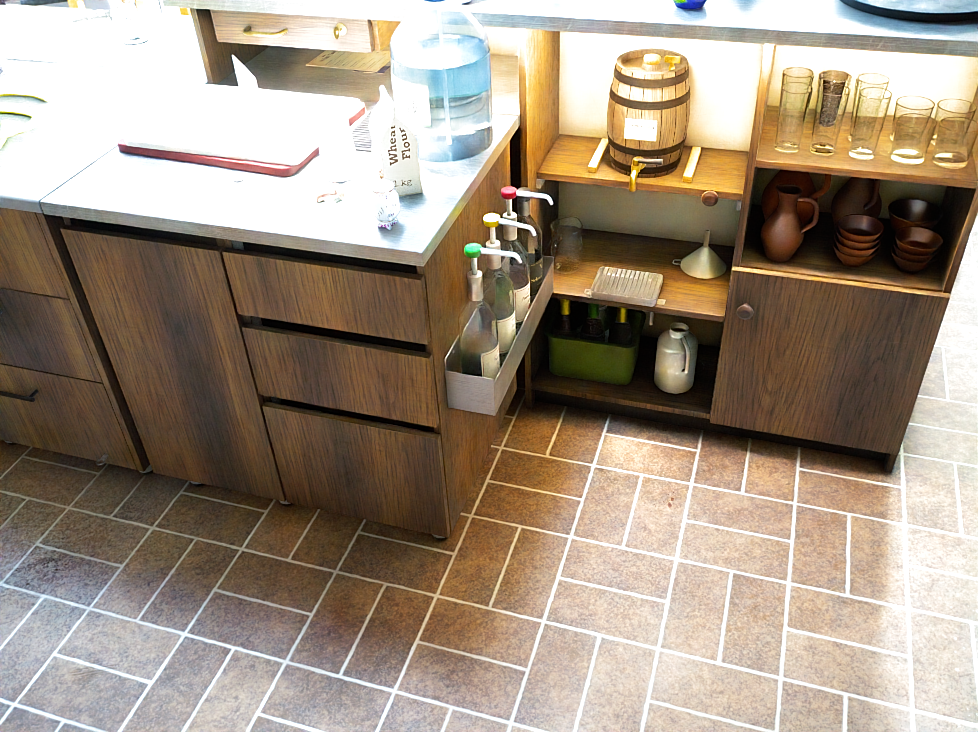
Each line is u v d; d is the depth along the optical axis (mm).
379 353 1895
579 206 2602
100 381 2250
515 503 2425
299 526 2395
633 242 2569
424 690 2005
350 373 1958
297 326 1998
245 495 2491
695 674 2006
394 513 2211
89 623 2183
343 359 1939
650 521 2356
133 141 2034
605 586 2202
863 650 2035
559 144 2429
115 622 2182
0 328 2244
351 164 1905
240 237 1790
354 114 2133
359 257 1728
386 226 1742
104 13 2770
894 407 2297
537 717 1943
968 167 1965
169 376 2155
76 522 2441
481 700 1980
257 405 2120
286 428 2139
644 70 2154
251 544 2354
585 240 2589
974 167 1964
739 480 2454
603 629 2107
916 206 2270
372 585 2234
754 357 2335
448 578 2241
